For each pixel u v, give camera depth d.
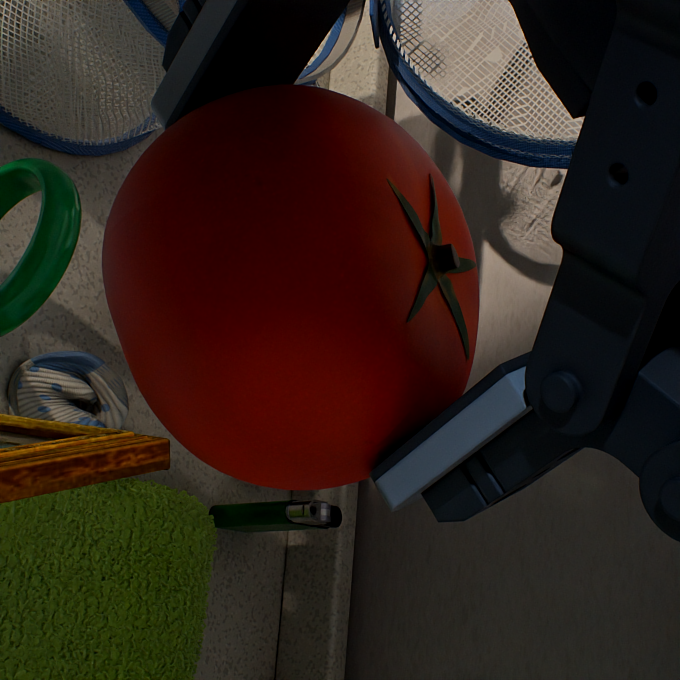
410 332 0.167
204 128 0.168
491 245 0.597
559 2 0.128
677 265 0.129
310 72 0.476
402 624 0.560
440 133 0.642
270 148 0.161
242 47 0.176
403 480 0.168
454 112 0.498
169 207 0.164
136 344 0.173
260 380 0.160
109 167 0.524
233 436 0.168
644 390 0.138
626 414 0.141
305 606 0.569
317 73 0.467
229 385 0.162
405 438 0.173
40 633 0.433
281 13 0.174
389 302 0.164
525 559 0.532
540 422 0.151
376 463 0.176
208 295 0.159
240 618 0.554
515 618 0.526
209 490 0.549
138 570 0.474
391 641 0.561
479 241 0.603
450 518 0.169
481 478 0.162
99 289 0.509
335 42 0.494
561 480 0.533
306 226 0.158
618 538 0.508
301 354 0.159
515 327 0.573
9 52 0.485
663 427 0.137
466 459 0.163
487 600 0.537
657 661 0.481
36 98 0.458
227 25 0.170
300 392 0.161
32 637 0.428
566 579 0.517
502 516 0.546
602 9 0.124
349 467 0.174
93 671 0.450
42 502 0.437
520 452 0.155
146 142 0.545
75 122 0.510
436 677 0.541
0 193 0.440
